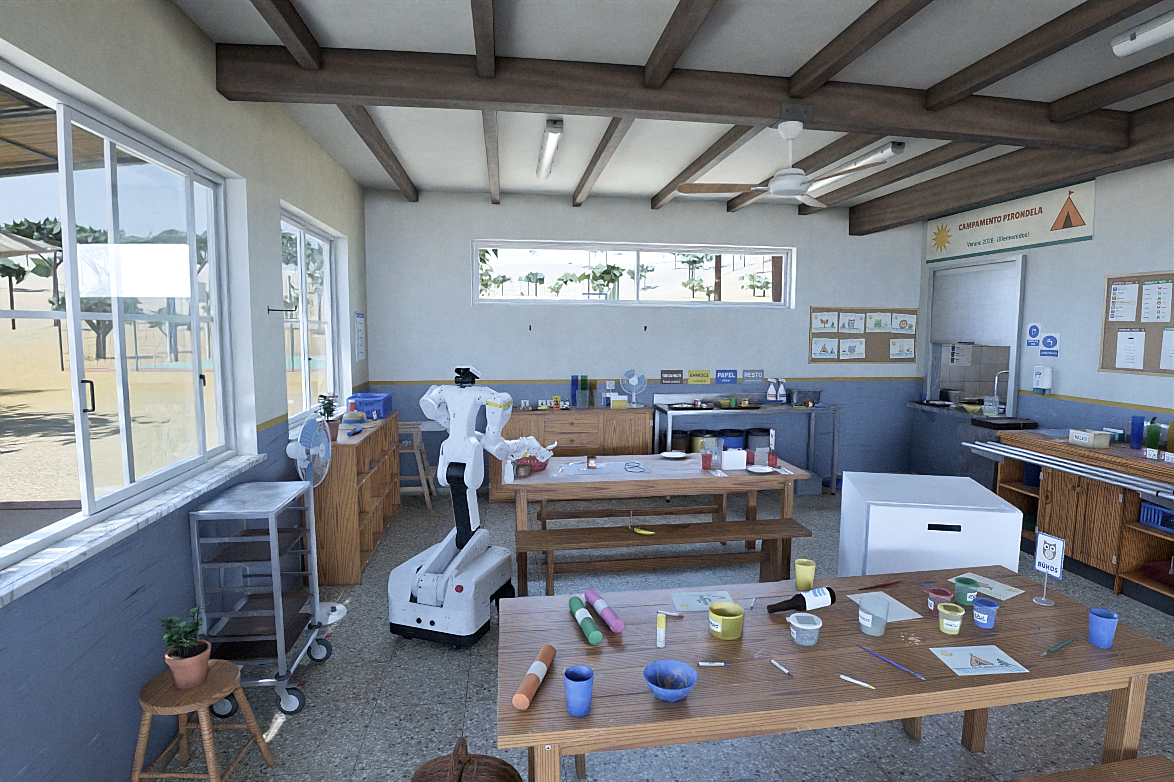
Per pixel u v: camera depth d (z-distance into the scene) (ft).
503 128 13.262
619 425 19.555
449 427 12.026
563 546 11.533
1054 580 13.306
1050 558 6.787
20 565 5.532
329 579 13.019
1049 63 9.516
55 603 5.679
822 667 5.575
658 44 9.086
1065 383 16.269
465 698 9.097
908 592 7.172
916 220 18.457
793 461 22.134
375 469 14.813
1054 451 14.049
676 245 21.069
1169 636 10.686
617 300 20.972
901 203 18.619
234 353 10.475
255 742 7.982
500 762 6.558
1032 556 14.766
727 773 7.536
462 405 11.312
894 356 22.276
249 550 8.865
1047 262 16.776
